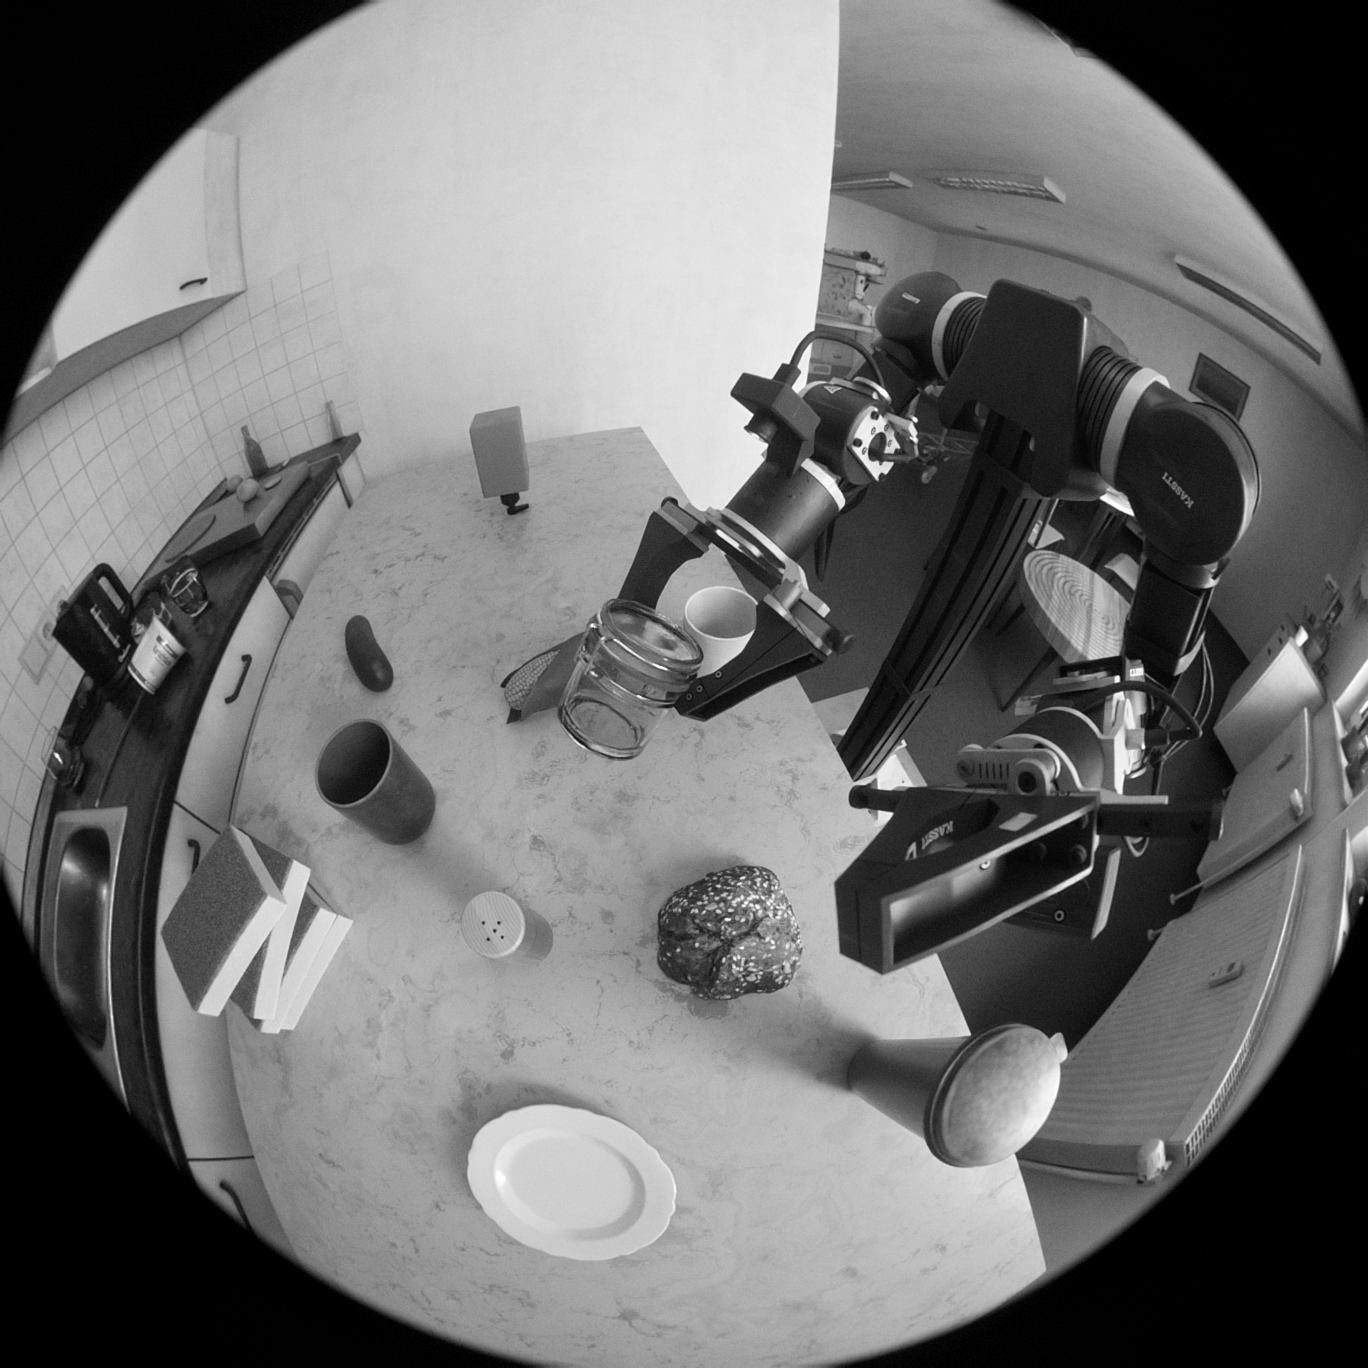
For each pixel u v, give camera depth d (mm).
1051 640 1132
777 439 231
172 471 582
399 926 287
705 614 464
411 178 525
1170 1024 277
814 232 949
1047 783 113
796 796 398
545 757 416
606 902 327
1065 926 136
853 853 359
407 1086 189
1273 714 768
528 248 824
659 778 408
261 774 357
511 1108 197
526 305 953
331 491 914
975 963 854
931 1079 128
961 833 133
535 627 534
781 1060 239
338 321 743
